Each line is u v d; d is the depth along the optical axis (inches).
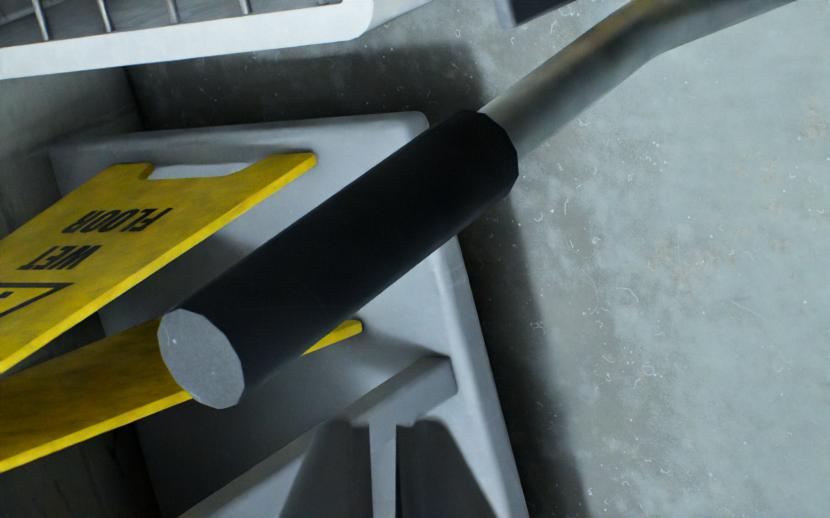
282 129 66.71
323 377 69.87
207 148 69.14
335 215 21.05
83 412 60.93
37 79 76.52
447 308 64.77
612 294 68.28
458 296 64.90
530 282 70.49
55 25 68.93
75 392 63.91
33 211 76.33
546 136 23.79
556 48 65.75
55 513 77.07
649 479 70.47
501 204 69.95
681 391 67.97
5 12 73.83
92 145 73.39
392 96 71.30
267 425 72.90
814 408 64.65
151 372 64.90
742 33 60.94
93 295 59.40
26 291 61.89
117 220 65.76
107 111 79.22
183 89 78.34
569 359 70.71
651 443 69.76
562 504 73.73
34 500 76.28
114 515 79.37
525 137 23.37
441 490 4.07
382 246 21.11
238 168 68.51
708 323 66.10
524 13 40.95
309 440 60.99
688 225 65.07
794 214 62.27
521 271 70.56
